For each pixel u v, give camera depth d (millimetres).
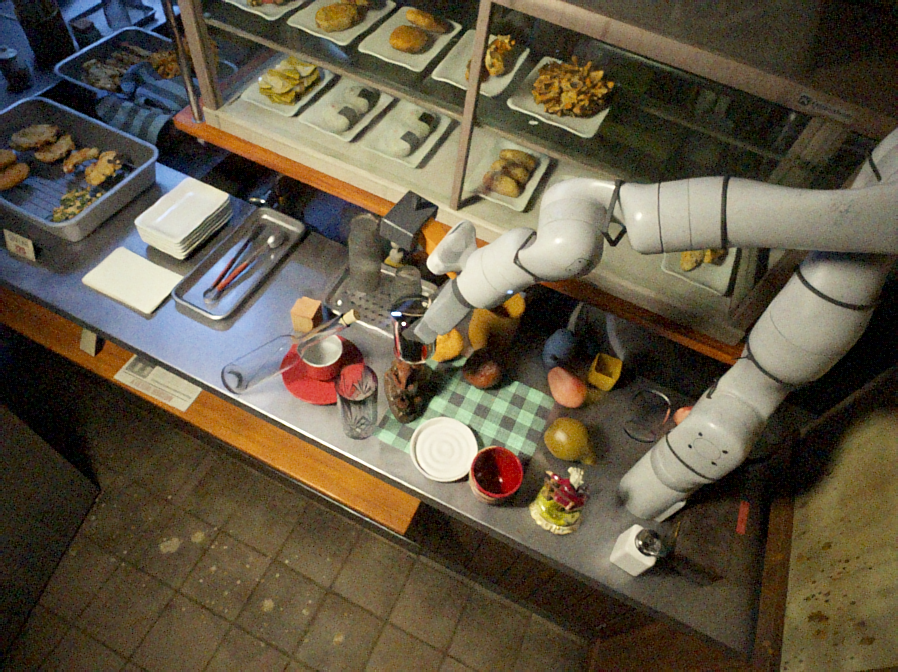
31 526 1514
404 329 850
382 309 1184
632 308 1045
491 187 1108
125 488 1829
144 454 1901
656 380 1411
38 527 1544
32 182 1273
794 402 2370
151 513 1796
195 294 1153
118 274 1144
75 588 1648
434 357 1109
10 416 1354
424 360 904
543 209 598
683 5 761
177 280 1155
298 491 1872
